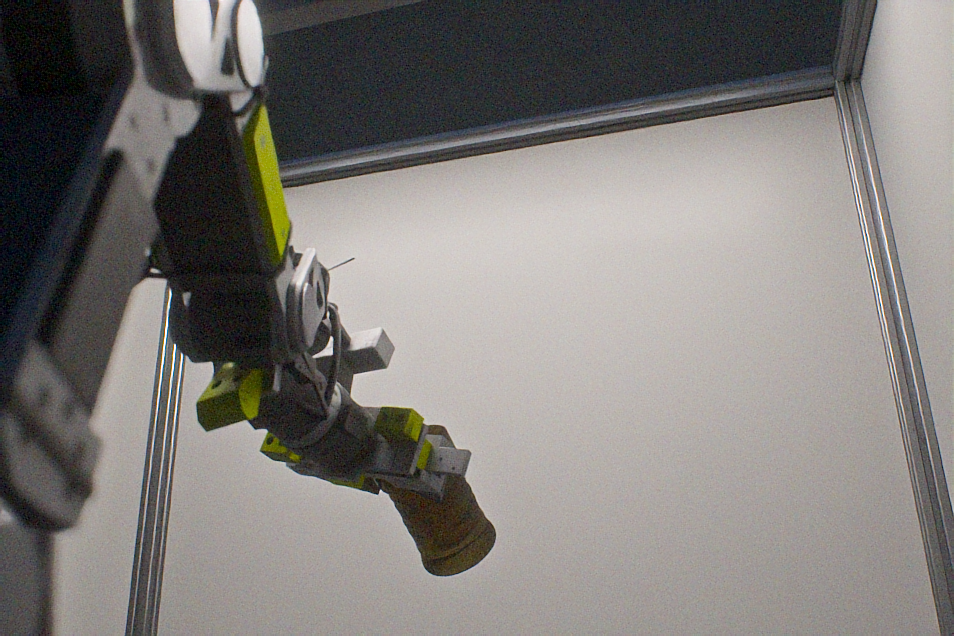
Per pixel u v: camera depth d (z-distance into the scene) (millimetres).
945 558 891
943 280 833
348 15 1005
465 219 1219
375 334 667
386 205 1264
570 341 1113
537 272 1159
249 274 481
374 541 1094
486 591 1033
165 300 1280
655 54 1347
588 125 1185
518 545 1042
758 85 1137
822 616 925
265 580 1116
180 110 337
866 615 914
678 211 1133
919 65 825
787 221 1087
